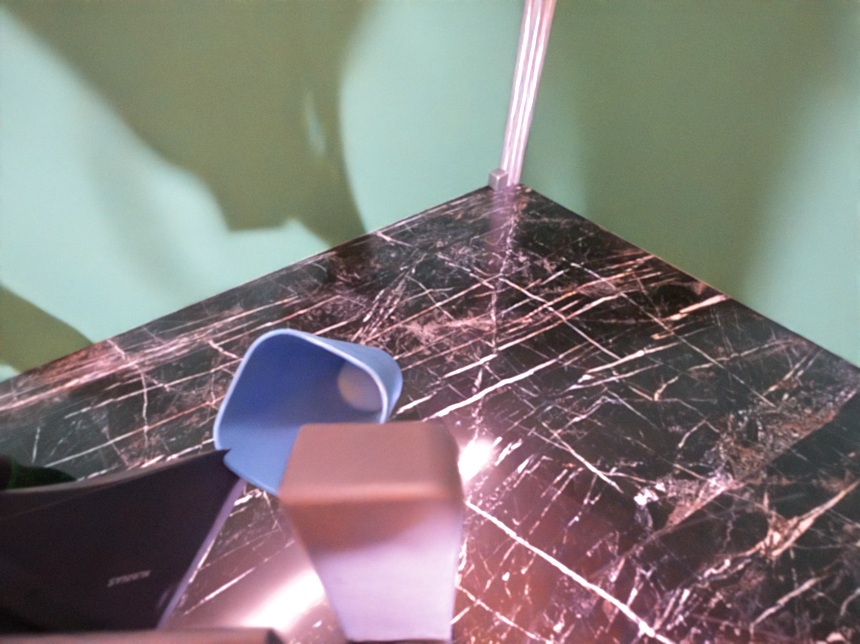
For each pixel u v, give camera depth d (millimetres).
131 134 281
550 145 509
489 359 350
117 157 285
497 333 372
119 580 81
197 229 361
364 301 411
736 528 246
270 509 262
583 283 422
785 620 212
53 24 223
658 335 365
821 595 220
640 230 454
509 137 535
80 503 72
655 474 271
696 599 220
